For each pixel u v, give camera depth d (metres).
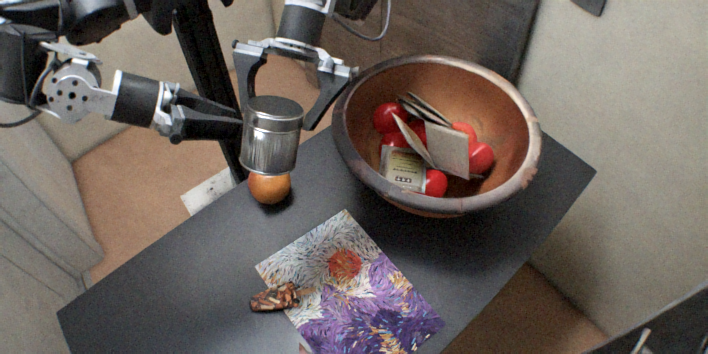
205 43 0.662
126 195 1.729
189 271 0.716
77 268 1.453
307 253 0.734
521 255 0.713
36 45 0.328
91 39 0.520
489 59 1.053
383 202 0.796
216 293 0.690
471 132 0.788
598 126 0.916
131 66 1.795
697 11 0.557
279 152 0.490
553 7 0.843
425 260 0.718
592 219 1.089
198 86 0.747
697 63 0.611
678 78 0.666
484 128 0.822
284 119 0.469
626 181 0.919
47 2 0.413
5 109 1.201
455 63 0.800
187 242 0.754
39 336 0.919
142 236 1.597
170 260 0.730
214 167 1.808
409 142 0.655
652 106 0.755
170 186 1.752
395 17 1.319
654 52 0.686
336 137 0.686
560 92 0.966
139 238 1.591
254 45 0.503
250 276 0.709
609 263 1.106
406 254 0.727
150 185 1.759
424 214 0.662
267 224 0.774
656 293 0.981
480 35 1.063
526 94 1.070
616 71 0.793
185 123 0.391
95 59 0.388
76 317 0.654
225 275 0.711
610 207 1.007
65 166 1.728
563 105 0.980
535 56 0.972
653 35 0.668
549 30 0.890
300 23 0.465
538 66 0.981
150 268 0.720
